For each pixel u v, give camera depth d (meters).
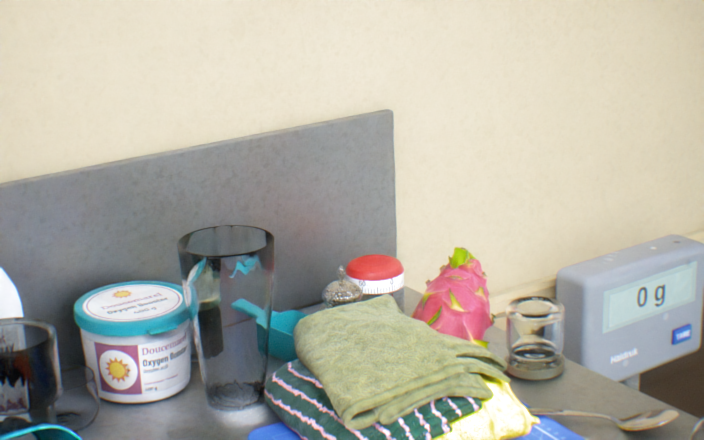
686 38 1.688
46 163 1.235
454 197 1.520
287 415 1.108
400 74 1.443
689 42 1.693
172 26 1.280
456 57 1.481
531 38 1.538
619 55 1.625
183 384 1.217
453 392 1.041
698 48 1.705
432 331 1.083
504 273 1.588
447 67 1.477
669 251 1.622
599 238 1.668
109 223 1.270
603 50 1.608
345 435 1.040
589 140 1.624
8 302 1.133
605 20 1.600
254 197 1.356
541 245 1.613
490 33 1.502
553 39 1.558
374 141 1.426
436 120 1.483
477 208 1.543
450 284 1.236
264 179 1.358
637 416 1.111
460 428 1.042
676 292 1.628
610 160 1.652
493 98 1.523
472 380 1.071
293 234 1.391
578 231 1.644
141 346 1.174
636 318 1.595
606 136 1.639
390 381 1.043
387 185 1.447
